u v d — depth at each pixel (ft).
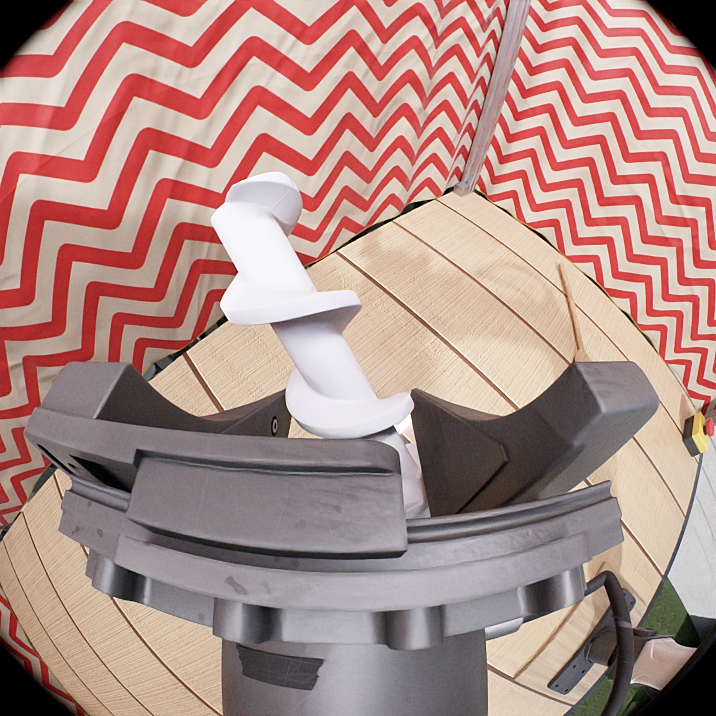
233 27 0.435
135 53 0.312
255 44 0.534
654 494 1.043
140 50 0.315
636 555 0.882
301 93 0.789
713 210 0.647
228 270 1.263
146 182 0.672
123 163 0.562
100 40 0.186
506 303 1.573
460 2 0.653
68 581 0.664
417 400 0.446
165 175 0.713
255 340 1.368
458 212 1.951
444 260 1.690
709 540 1.502
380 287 1.556
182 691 0.522
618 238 1.418
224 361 1.308
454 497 0.289
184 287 1.099
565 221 1.701
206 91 0.588
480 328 1.477
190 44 0.410
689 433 1.142
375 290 1.544
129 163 0.578
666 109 0.525
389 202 1.712
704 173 0.565
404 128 1.274
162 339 1.194
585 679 0.503
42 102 0.197
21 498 0.749
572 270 1.797
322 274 1.576
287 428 0.458
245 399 1.233
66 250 0.602
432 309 1.511
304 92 0.791
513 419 0.189
